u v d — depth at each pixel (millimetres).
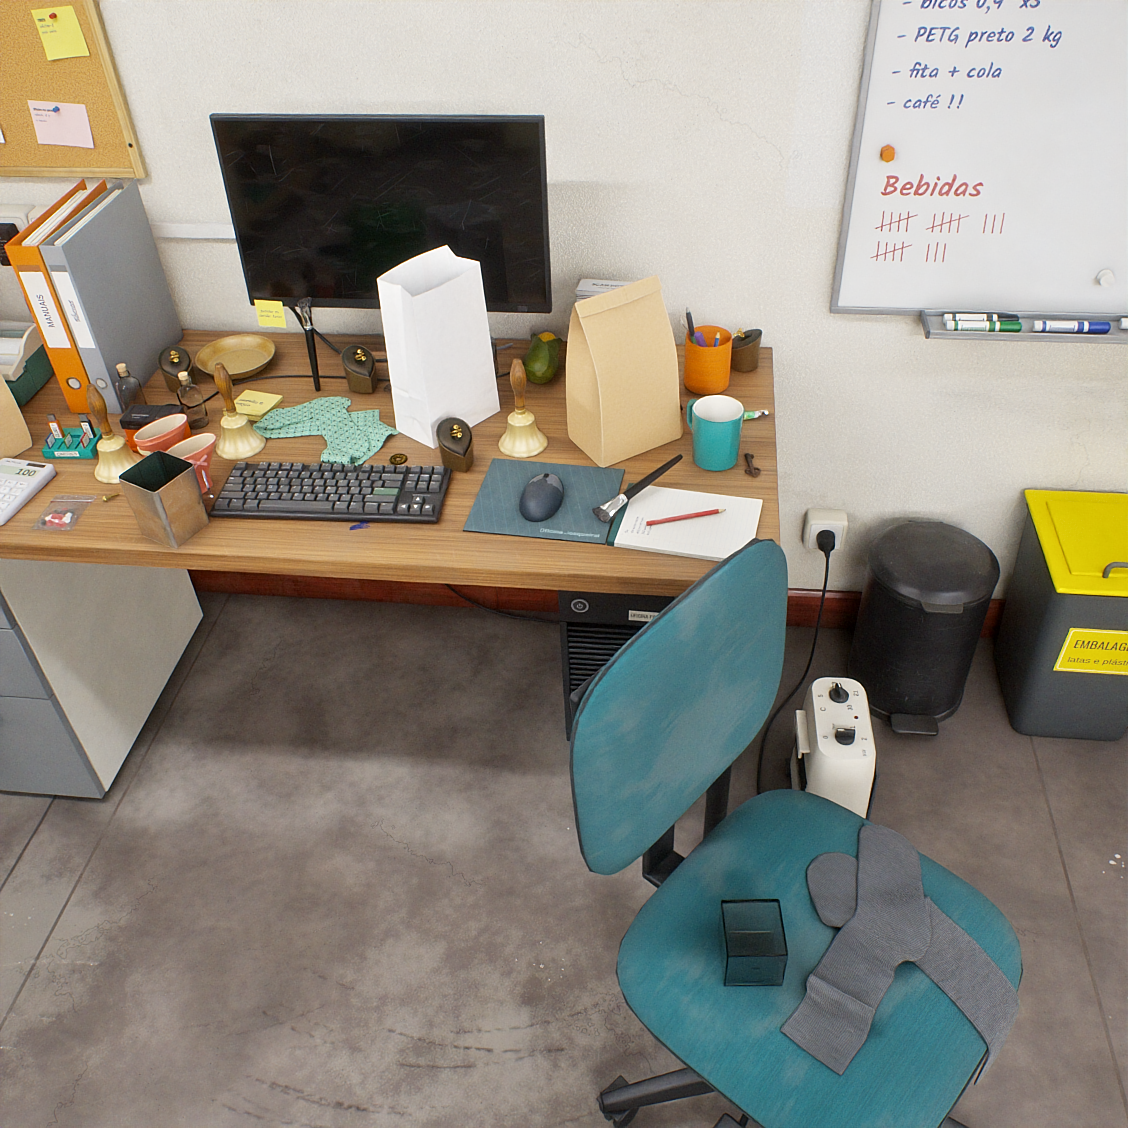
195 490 1605
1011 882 1968
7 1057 1787
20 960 1919
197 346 2082
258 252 1827
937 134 1732
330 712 2340
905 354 2015
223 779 2211
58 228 1765
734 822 1589
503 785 2174
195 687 2410
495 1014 1813
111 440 1731
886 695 2220
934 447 2141
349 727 2305
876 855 1519
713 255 1932
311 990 1857
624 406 1687
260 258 1833
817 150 1788
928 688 2174
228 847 2085
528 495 1628
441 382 1728
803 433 2156
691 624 1231
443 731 2288
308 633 2530
